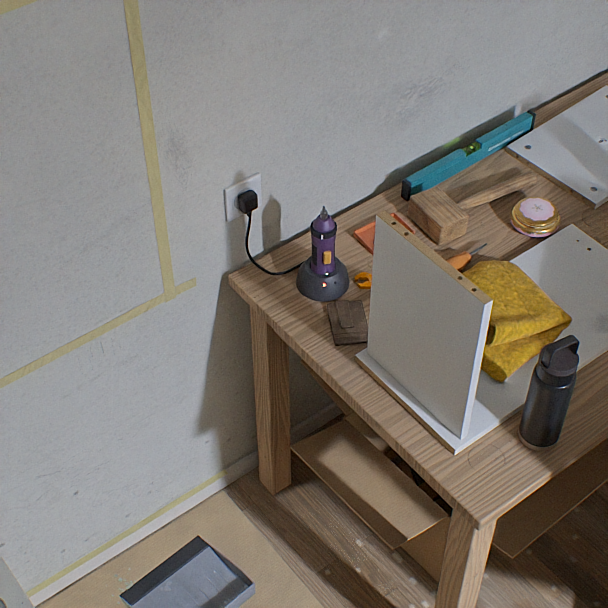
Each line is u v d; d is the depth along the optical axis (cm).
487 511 187.4
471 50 235.0
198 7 180.2
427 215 229.6
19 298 195.0
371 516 235.9
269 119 207.8
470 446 196.5
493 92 250.1
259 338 235.8
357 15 205.6
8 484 225.5
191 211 209.8
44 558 250.5
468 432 196.3
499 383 203.9
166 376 237.3
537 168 246.2
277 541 269.6
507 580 262.4
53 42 166.5
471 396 186.4
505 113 258.7
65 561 256.8
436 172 240.8
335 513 275.0
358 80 217.4
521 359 204.9
